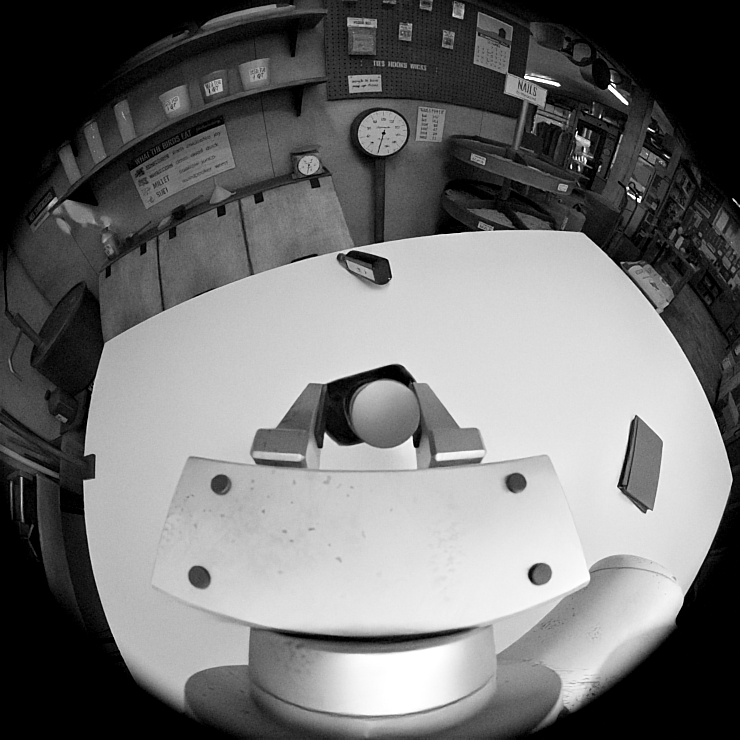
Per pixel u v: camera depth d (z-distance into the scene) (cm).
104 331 78.9
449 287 58.0
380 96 79.3
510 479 6.1
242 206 92.0
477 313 53.9
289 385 45.1
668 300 133.5
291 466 7.6
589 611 6.7
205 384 45.0
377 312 53.7
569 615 7.6
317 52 51.6
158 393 43.6
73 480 57.7
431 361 47.6
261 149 87.4
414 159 118.3
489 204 118.1
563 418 41.1
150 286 84.6
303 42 44.6
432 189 139.2
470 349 49.0
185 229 86.7
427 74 70.5
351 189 124.9
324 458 38.6
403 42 52.1
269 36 36.2
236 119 68.6
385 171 121.0
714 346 175.9
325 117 84.4
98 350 82.5
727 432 71.0
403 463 38.3
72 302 66.2
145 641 14.7
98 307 83.7
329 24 37.6
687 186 130.6
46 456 50.9
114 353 49.5
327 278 59.5
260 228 94.7
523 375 46.0
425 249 66.0
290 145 91.5
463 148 85.5
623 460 35.3
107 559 22.7
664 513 26.7
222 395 43.8
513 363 47.4
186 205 86.0
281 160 96.7
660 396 42.1
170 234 84.8
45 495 29.8
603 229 187.1
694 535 19.6
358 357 48.0
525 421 41.2
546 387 44.6
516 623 22.9
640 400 42.0
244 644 20.9
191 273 89.2
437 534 5.2
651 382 44.4
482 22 36.4
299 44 45.1
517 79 52.8
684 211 215.8
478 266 62.8
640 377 45.3
